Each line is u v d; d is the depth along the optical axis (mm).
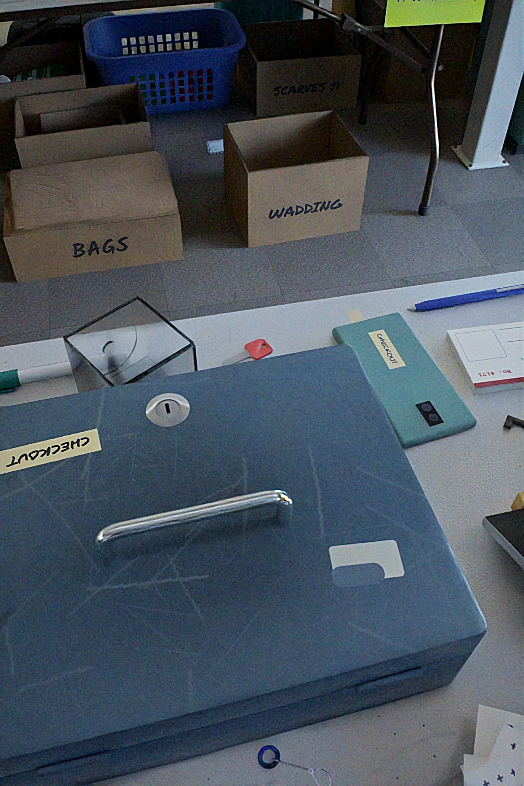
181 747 393
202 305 1793
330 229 1986
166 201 1830
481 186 2181
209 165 2245
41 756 343
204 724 370
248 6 2585
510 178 2215
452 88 2565
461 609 389
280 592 395
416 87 2523
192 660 369
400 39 2367
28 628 379
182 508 392
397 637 378
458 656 401
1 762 336
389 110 2511
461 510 538
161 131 2393
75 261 1842
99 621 383
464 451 576
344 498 437
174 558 409
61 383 623
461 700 443
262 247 1957
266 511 431
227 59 2355
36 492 438
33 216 1765
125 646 373
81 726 345
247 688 359
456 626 382
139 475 448
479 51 2374
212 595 394
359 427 475
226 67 2381
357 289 1840
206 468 452
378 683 387
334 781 411
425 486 553
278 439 468
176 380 503
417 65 1863
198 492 440
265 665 367
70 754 352
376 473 450
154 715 350
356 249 1955
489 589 494
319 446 464
